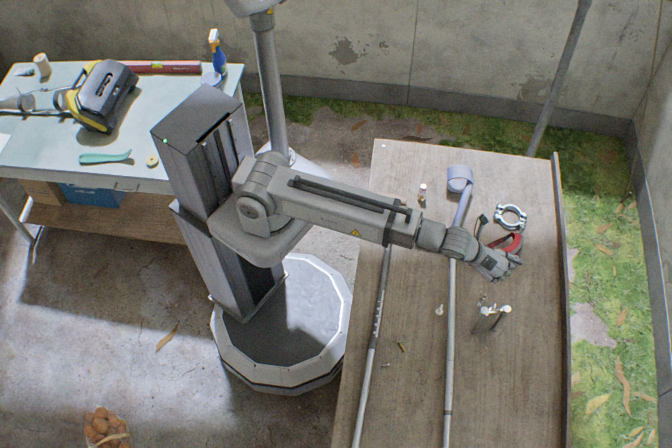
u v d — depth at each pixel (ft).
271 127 5.102
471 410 4.930
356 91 10.262
